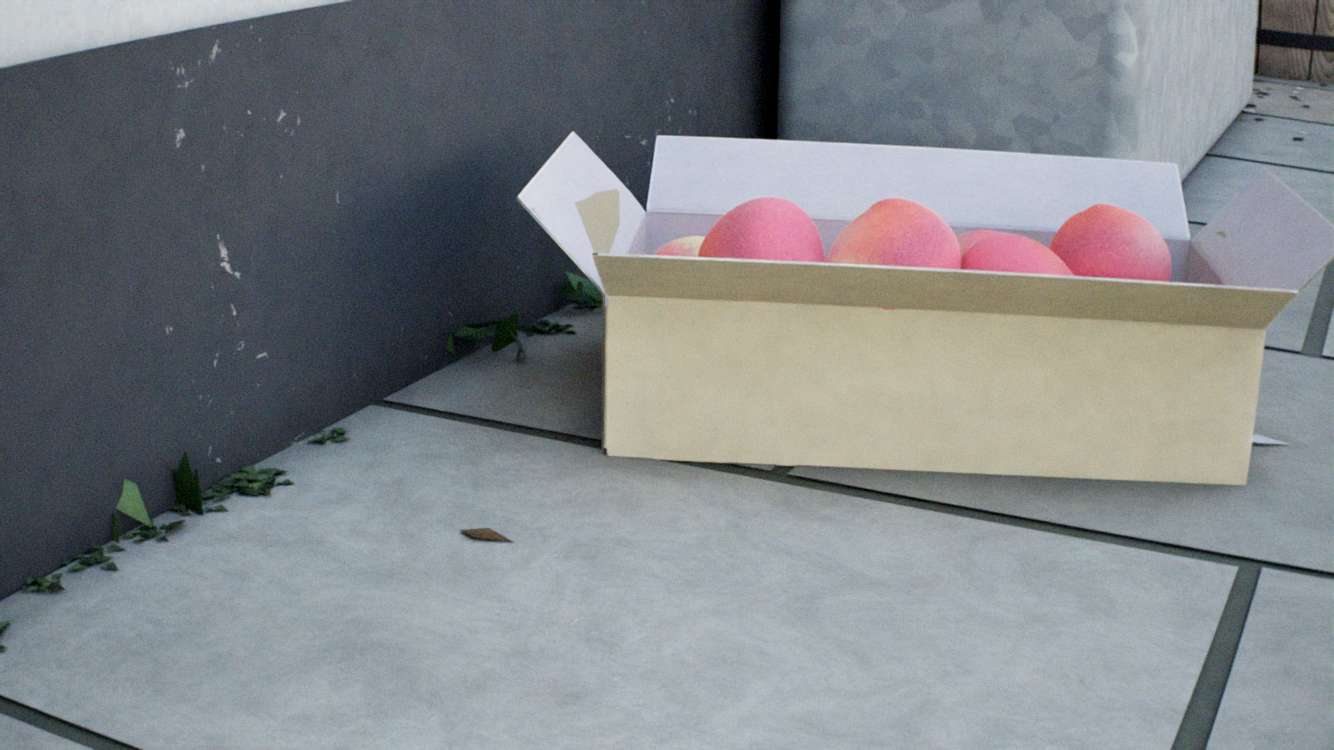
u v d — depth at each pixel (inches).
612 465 41.96
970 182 50.31
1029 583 35.68
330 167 42.42
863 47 63.67
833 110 64.97
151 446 37.80
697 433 42.15
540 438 43.67
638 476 41.29
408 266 46.49
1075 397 40.80
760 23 66.39
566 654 32.49
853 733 29.71
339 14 41.58
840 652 32.69
